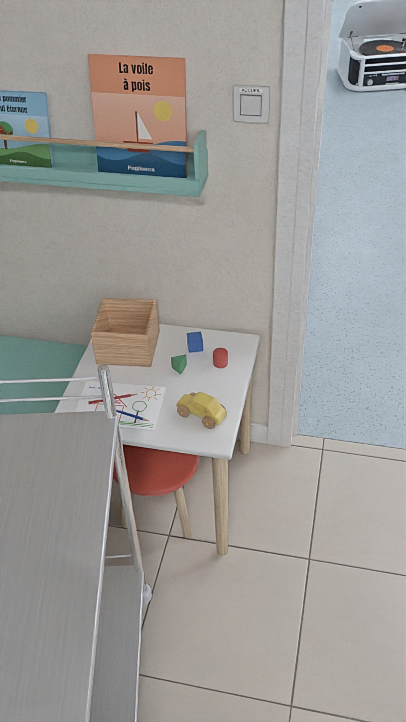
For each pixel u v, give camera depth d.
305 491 2.127
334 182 3.476
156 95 1.552
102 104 1.590
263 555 1.972
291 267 1.791
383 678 1.714
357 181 3.475
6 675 1.009
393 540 1.992
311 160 1.586
